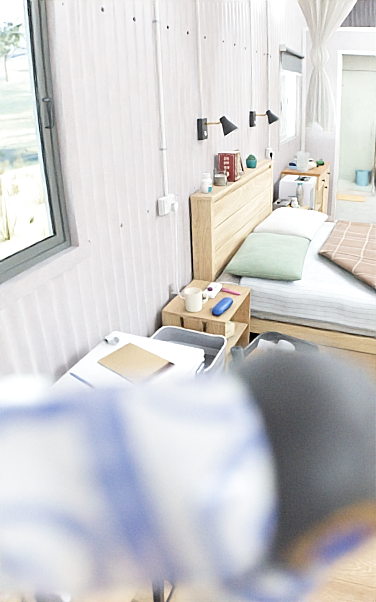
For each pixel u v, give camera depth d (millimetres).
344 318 2215
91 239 1621
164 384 150
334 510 126
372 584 1313
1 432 121
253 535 127
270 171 3366
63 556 111
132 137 1737
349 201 6220
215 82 2431
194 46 2107
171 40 1903
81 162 1492
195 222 2375
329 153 4978
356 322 2190
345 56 6501
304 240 2726
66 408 133
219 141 2643
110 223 1727
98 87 1498
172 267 2280
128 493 118
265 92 3437
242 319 2412
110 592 122
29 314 1369
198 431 133
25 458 117
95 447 123
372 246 2793
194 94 2210
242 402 144
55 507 112
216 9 2293
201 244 2416
